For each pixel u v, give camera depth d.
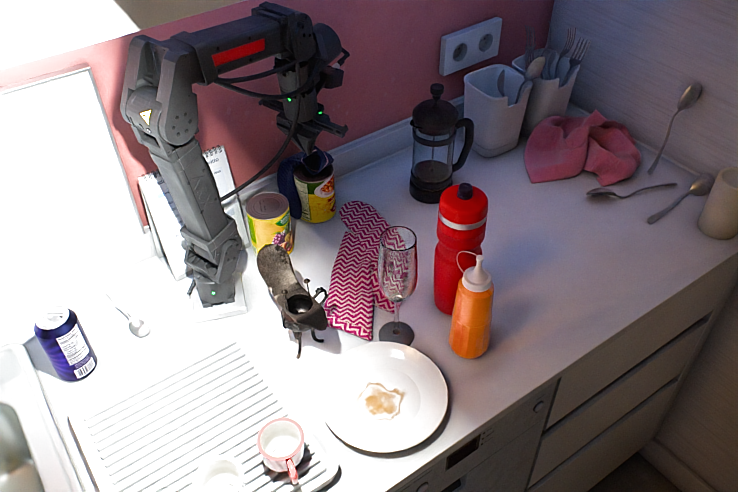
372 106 1.361
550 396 1.128
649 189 1.352
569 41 1.413
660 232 1.259
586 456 1.507
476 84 1.425
